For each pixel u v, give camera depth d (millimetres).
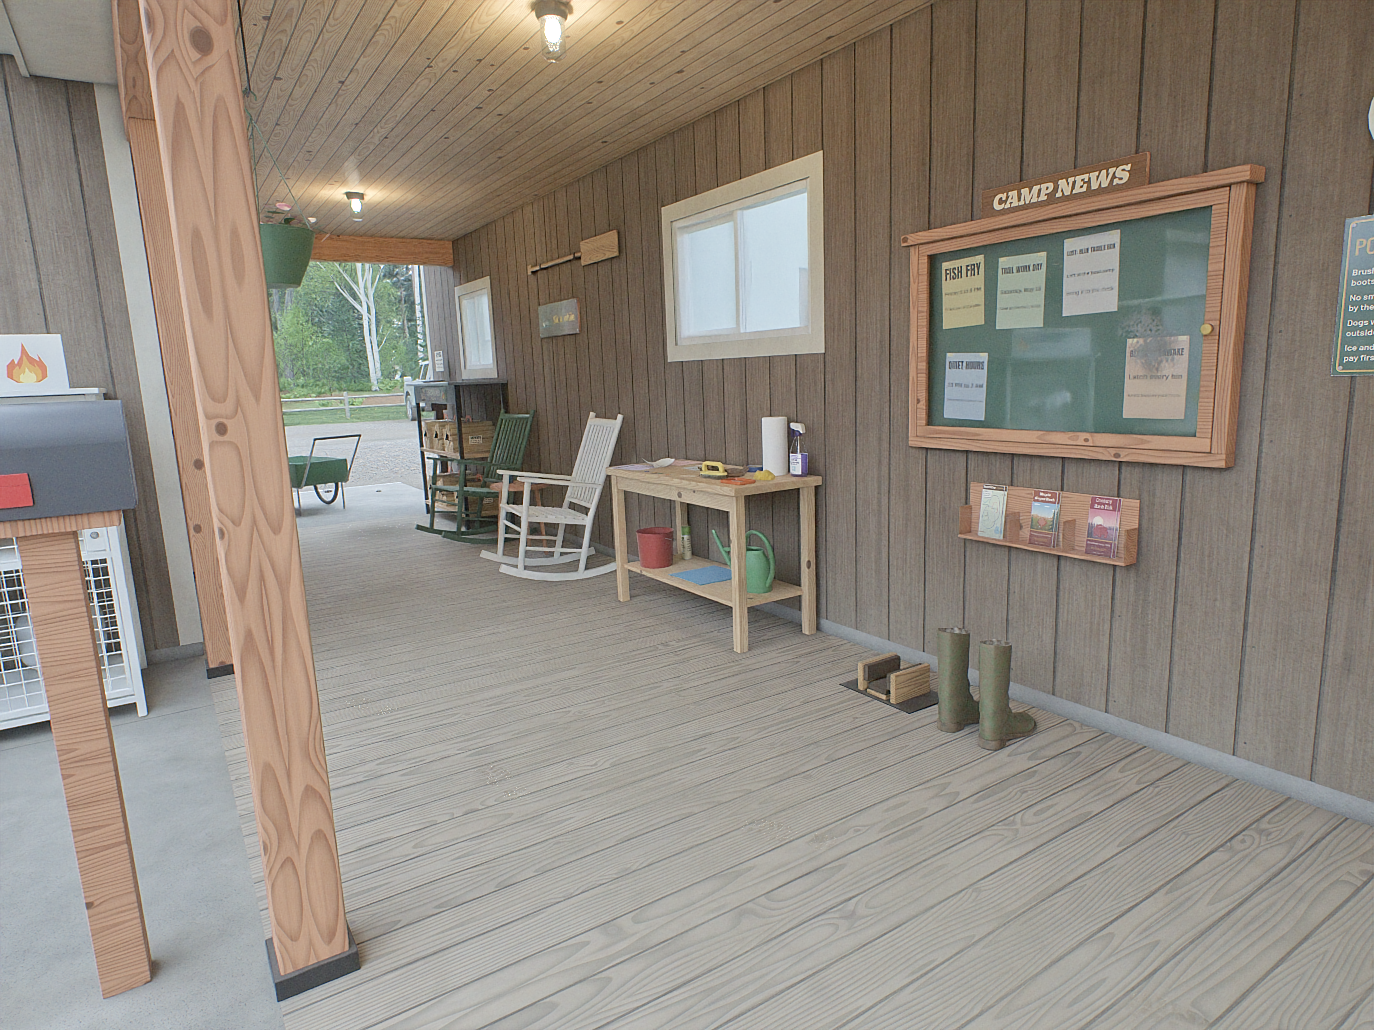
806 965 1807
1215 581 2504
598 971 1813
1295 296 2238
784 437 3994
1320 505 2252
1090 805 2407
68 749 1693
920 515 3448
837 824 2358
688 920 1970
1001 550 3134
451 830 2404
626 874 2161
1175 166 2448
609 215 5308
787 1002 1704
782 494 4196
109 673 3271
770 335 4137
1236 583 2455
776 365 4104
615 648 3947
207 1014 1732
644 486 4381
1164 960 1781
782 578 4285
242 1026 1695
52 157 3530
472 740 2999
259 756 1687
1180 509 2566
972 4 2940
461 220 6910
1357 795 2266
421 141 4597
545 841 2329
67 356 3643
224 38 1500
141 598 3911
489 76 3651
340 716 3263
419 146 4693
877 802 2468
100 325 3694
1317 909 1924
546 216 6091
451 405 8579
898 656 3366
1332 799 2320
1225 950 1804
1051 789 2505
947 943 1858
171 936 1984
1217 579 2498
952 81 3049
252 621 1648
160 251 3450
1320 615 2285
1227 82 2307
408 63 3466
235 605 1628
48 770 2889
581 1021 1674
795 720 3064
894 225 3365
